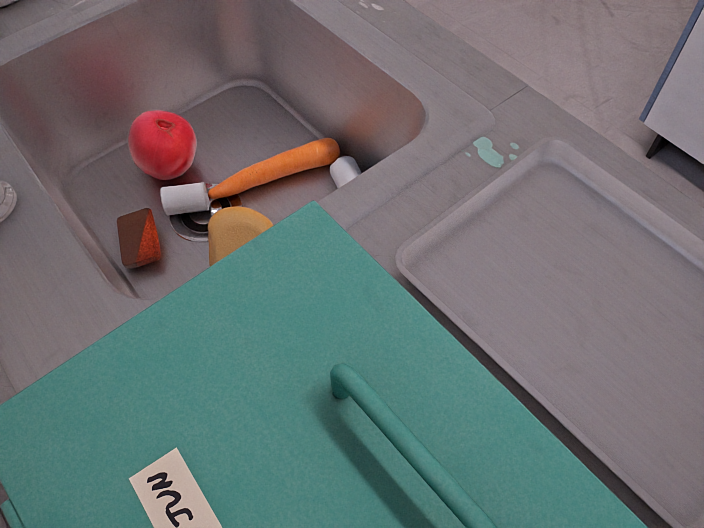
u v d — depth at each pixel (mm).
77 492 275
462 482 277
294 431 291
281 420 294
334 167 727
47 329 452
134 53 726
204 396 300
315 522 268
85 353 313
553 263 482
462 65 617
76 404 298
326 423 293
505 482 277
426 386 303
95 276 478
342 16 658
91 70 702
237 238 622
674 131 1615
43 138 708
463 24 2087
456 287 471
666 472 392
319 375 306
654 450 400
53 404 298
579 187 525
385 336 318
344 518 269
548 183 528
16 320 456
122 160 775
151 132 683
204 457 284
